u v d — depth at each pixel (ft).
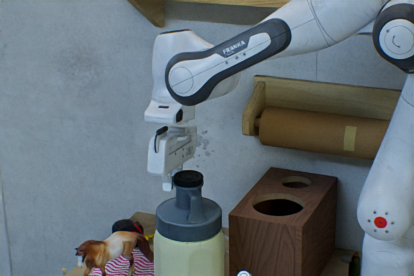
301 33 4.934
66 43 7.416
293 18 4.936
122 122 7.464
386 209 4.901
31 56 7.617
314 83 6.534
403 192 4.932
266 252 6.138
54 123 7.773
